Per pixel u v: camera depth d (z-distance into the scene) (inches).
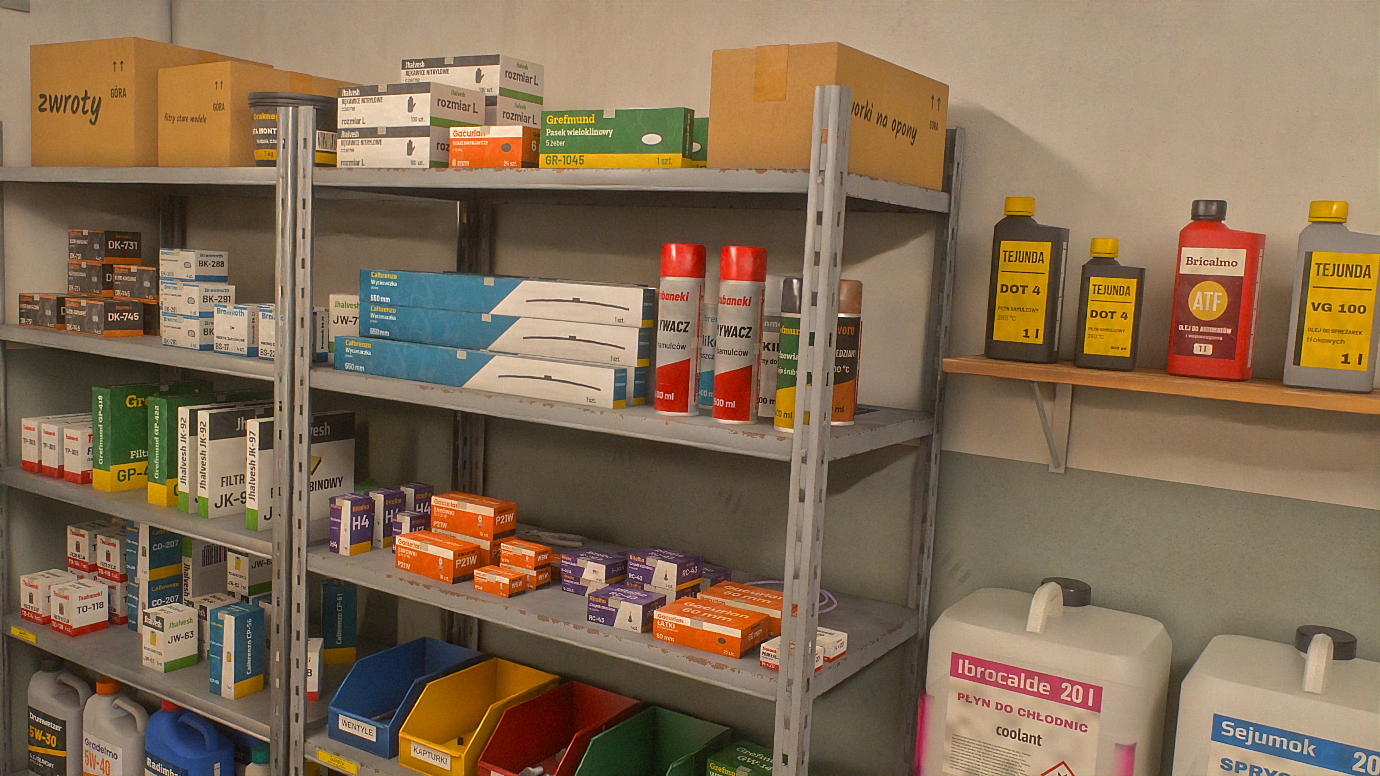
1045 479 69.34
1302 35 60.51
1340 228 55.60
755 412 62.83
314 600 106.50
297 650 80.25
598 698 80.06
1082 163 66.96
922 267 72.63
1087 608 65.32
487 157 69.61
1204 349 59.32
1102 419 67.31
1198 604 65.15
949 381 72.17
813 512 57.81
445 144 73.06
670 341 64.01
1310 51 60.36
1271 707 53.93
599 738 72.12
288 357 78.82
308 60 102.04
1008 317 64.72
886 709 76.00
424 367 73.83
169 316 88.13
